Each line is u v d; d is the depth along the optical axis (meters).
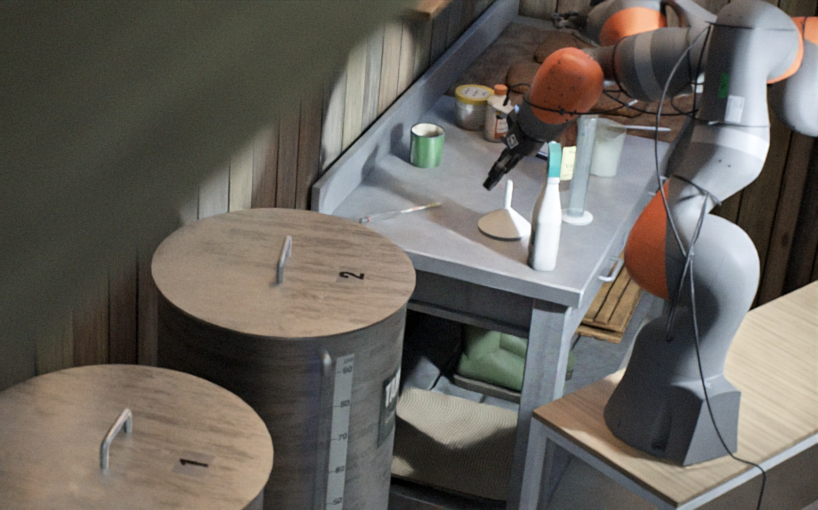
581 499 4.596
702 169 3.200
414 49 4.505
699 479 3.259
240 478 2.552
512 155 3.589
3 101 0.261
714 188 3.201
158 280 3.048
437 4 3.809
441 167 4.329
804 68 3.462
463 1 4.831
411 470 4.346
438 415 4.567
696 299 3.194
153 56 0.305
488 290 4.043
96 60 0.286
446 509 4.269
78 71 0.281
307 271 3.101
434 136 4.278
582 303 3.849
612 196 4.234
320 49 0.383
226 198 3.550
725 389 3.251
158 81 0.309
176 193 0.328
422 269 3.954
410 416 4.554
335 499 3.112
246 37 0.342
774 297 5.292
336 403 3.008
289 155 3.832
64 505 2.476
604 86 3.544
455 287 4.074
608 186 4.281
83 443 2.610
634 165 4.394
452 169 4.323
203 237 3.193
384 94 4.359
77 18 0.276
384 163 4.334
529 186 4.260
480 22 4.933
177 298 2.997
